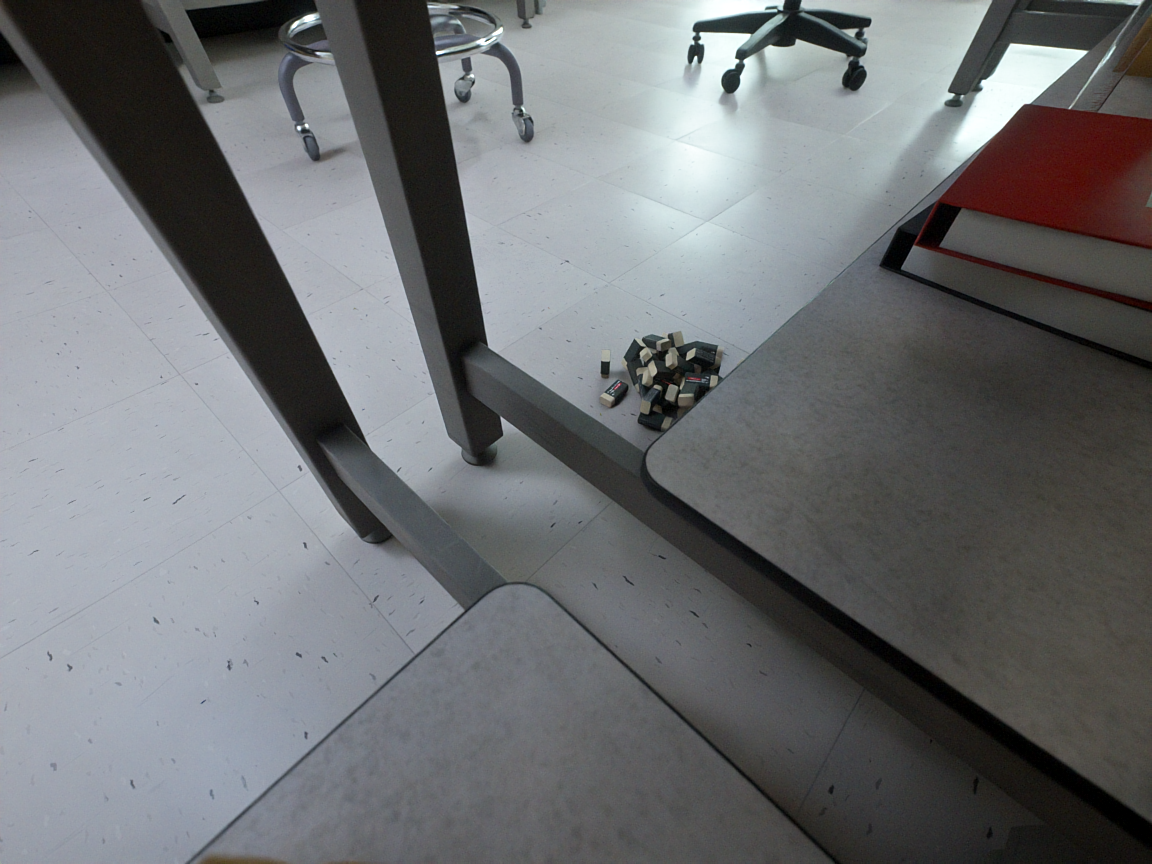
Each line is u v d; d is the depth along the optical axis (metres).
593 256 0.949
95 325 0.819
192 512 0.593
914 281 0.527
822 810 0.408
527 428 0.479
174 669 0.481
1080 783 0.254
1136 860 0.269
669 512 0.388
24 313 0.837
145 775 0.428
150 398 0.714
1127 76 0.890
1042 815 0.296
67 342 0.792
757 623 0.504
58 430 0.676
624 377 0.736
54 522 0.586
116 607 0.521
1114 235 0.410
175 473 0.629
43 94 1.481
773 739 0.439
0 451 0.653
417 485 0.615
